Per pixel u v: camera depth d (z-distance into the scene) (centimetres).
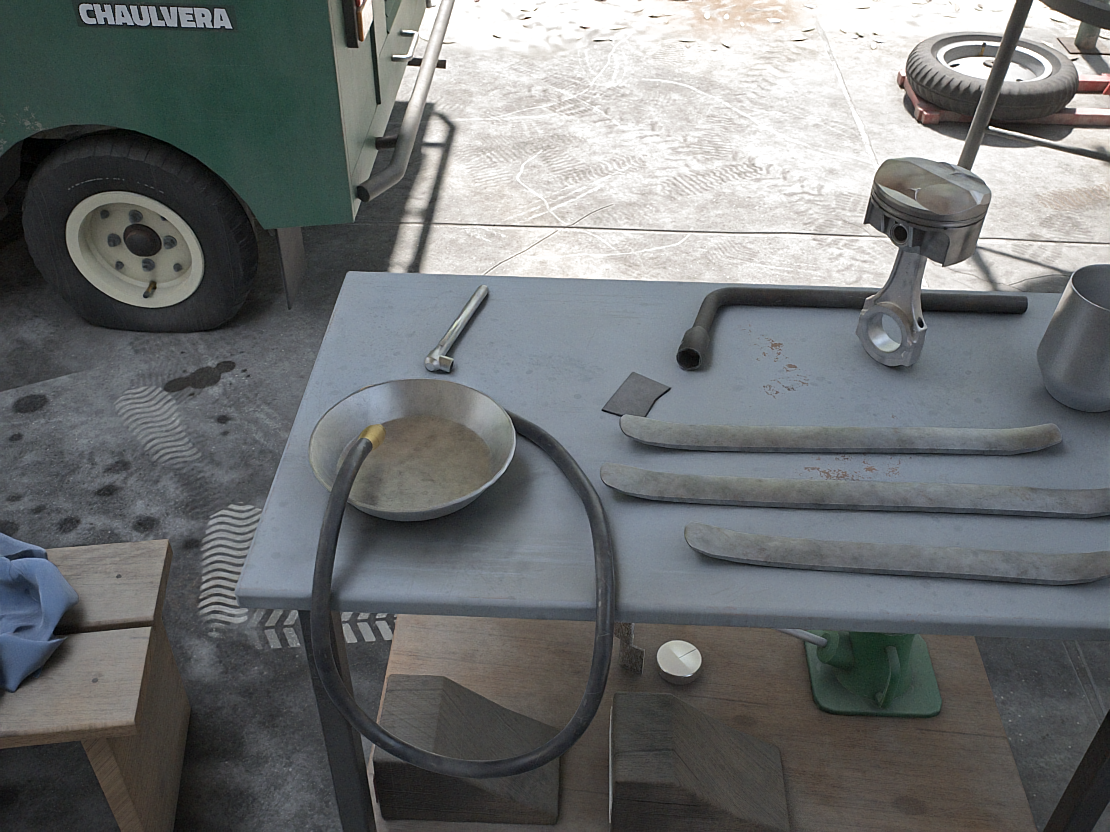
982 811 107.5
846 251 229.0
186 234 190.7
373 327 100.2
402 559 78.0
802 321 101.8
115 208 192.4
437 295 104.5
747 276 220.9
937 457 87.2
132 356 197.6
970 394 93.5
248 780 131.8
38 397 188.0
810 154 263.9
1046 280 221.1
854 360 97.1
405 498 80.9
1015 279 221.2
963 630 74.9
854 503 81.9
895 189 85.7
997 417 91.1
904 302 92.8
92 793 130.2
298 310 209.7
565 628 124.7
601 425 89.8
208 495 169.9
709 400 92.5
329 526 74.7
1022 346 99.1
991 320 102.2
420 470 83.3
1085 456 87.5
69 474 173.2
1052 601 75.6
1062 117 277.2
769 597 75.6
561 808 107.3
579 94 289.8
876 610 74.8
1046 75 275.6
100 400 187.7
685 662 119.1
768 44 319.1
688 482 83.1
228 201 188.8
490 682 118.8
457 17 333.1
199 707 139.7
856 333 97.7
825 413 91.3
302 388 191.0
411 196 245.3
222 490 170.8
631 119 278.1
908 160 88.3
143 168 181.8
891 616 74.6
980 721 115.6
